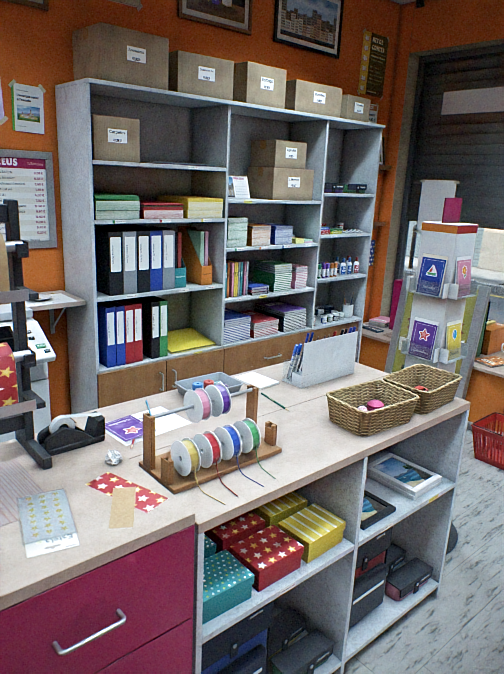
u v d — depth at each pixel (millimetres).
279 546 1537
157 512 1160
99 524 1112
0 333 2015
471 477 3128
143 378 2945
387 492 1964
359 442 1624
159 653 1194
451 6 3845
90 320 2731
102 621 1068
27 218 2718
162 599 1161
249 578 1412
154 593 1142
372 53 4048
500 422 3521
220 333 3266
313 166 3557
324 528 1626
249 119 3436
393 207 4462
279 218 3801
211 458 1368
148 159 3050
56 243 2834
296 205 3722
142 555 1096
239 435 1424
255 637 1594
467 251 2239
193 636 1301
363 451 1579
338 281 4257
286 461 1495
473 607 2159
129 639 1126
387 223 4506
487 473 3180
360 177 3957
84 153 2511
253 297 3358
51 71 2635
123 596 1088
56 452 1371
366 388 1853
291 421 1744
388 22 4083
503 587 2275
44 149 2699
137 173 3027
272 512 1695
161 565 1136
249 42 3329
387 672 1854
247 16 3265
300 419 1762
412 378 2051
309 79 3711
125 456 1382
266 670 1674
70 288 2863
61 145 2688
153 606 1149
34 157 2665
